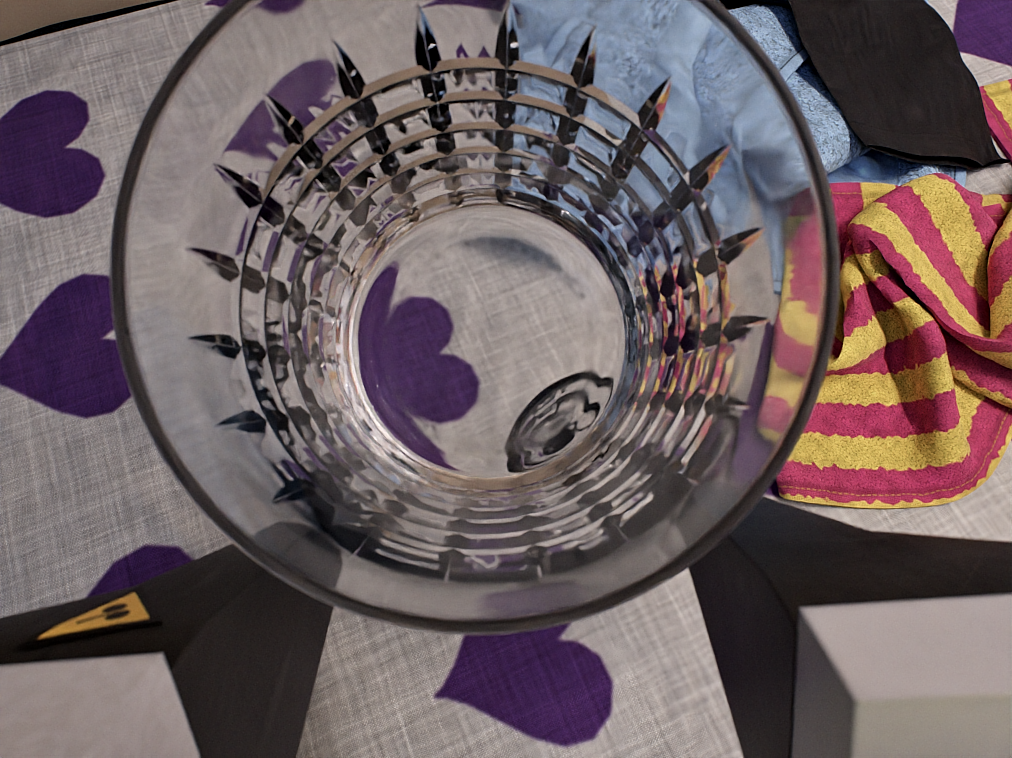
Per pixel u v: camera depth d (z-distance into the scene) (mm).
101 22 437
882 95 387
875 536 79
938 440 316
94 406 335
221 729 75
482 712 284
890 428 330
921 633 57
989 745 53
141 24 437
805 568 72
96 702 60
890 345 341
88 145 399
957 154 377
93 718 58
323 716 283
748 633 79
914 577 68
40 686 63
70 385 340
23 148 397
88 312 356
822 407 333
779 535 83
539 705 285
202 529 313
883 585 67
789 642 65
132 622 74
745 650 81
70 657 70
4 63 423
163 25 437
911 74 402
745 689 83
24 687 63
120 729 59
